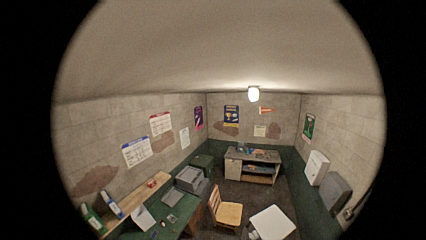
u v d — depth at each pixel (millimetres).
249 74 439
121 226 645
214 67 328
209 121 3064
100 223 367
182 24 97
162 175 1335
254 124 2633
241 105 2639
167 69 297
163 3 58
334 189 629
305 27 81
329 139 1018
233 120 2805
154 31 99
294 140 2332
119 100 846
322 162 968
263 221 883
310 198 1125
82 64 100
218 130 3031
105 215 517
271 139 2556
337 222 472
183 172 1819
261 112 2500
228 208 1481
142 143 1164
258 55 209
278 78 479
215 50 191
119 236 567
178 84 705
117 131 841
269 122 2484
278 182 2372
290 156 2451
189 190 1618
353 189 460
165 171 1552
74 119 430
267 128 2535
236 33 126
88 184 477
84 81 179
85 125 522
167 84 640
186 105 2101
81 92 281
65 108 357
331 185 693
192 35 127
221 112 2871
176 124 1841
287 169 2544
